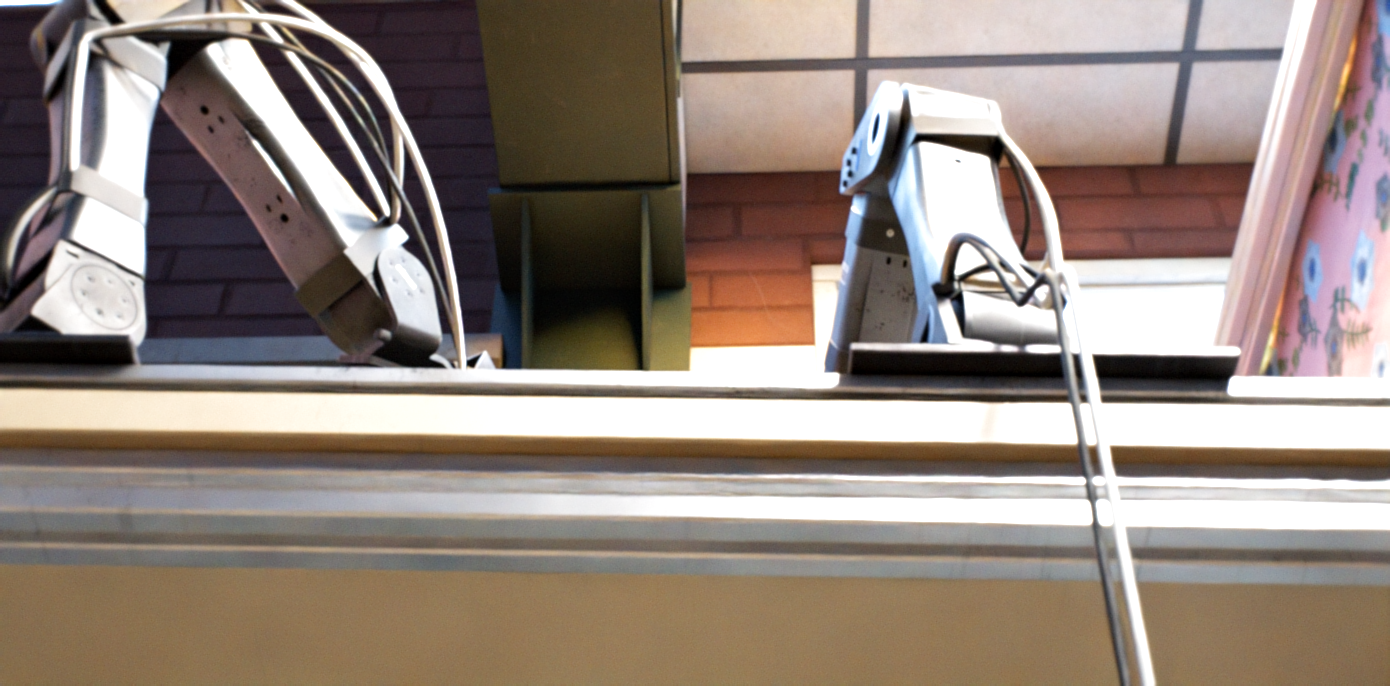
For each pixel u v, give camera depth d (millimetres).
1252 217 1764
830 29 3618
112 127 1201
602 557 919
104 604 1015
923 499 920
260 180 1331
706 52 3659
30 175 3941
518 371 973
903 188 1279
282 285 3663
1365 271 1586
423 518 903
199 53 1317
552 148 3401
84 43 1224
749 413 935
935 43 3634
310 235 1327
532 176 3444
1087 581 985
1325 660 1024
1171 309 3614
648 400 941
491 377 970
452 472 921
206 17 1223
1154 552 917
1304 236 1743
